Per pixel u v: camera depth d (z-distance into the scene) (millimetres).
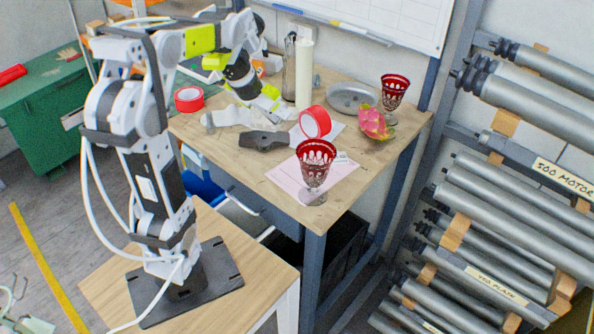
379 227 1533
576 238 670
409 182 1385
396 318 1199
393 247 1584
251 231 1759
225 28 517
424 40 972
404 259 1666
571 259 630
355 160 937
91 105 361
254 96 698
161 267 567
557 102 471
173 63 398
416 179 1280
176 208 494
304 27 1260
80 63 1950
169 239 496
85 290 609
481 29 870
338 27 1088
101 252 1717
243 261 681
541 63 606
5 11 1804
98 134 366
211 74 1166
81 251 1710
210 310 603
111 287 619
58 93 1855
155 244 501
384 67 1178
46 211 1889
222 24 505
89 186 2057
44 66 1944
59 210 1902
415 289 932
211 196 1825
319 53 1333
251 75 656
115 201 1979
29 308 1435
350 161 934
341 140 997
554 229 696
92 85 2019
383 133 976
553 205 745
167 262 551
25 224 1804
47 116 1858
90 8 2281
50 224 1821
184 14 1773
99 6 2330
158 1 1187
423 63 1072
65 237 1766
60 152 2033
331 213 804
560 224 696
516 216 745
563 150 902
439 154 1218
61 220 1849
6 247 1674
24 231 1767
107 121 359
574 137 448
